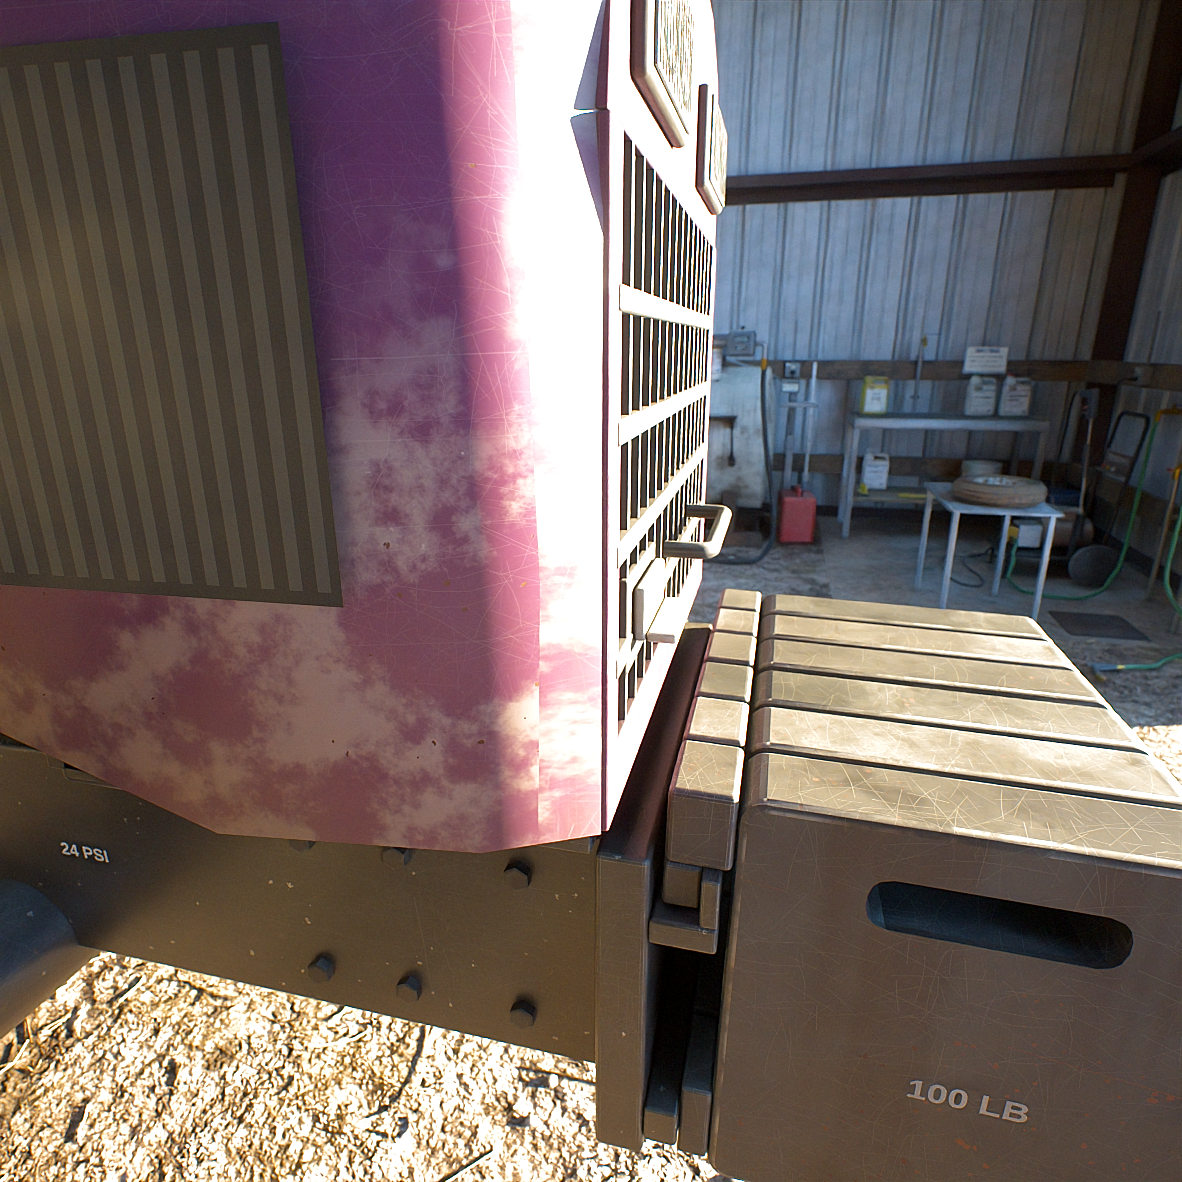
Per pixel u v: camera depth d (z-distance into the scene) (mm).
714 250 942
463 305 404
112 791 770
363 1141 1302
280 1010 1560
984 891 530
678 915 599
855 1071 605
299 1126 1328
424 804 504
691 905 596
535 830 516
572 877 657
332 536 439
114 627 494
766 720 676
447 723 483
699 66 707
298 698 490
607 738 509
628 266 477
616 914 601
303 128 384
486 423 426
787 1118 638
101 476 458
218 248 399
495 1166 1262
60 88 390
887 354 5607
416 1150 1287
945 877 535
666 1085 679
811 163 5357
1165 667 3203
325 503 433
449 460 429
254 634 479
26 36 390
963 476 3626
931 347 5522
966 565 4655
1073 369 5172
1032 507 3450
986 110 5021
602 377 436
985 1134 593
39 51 386
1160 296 4643
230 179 387
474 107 379
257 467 435
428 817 507
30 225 416
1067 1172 585
